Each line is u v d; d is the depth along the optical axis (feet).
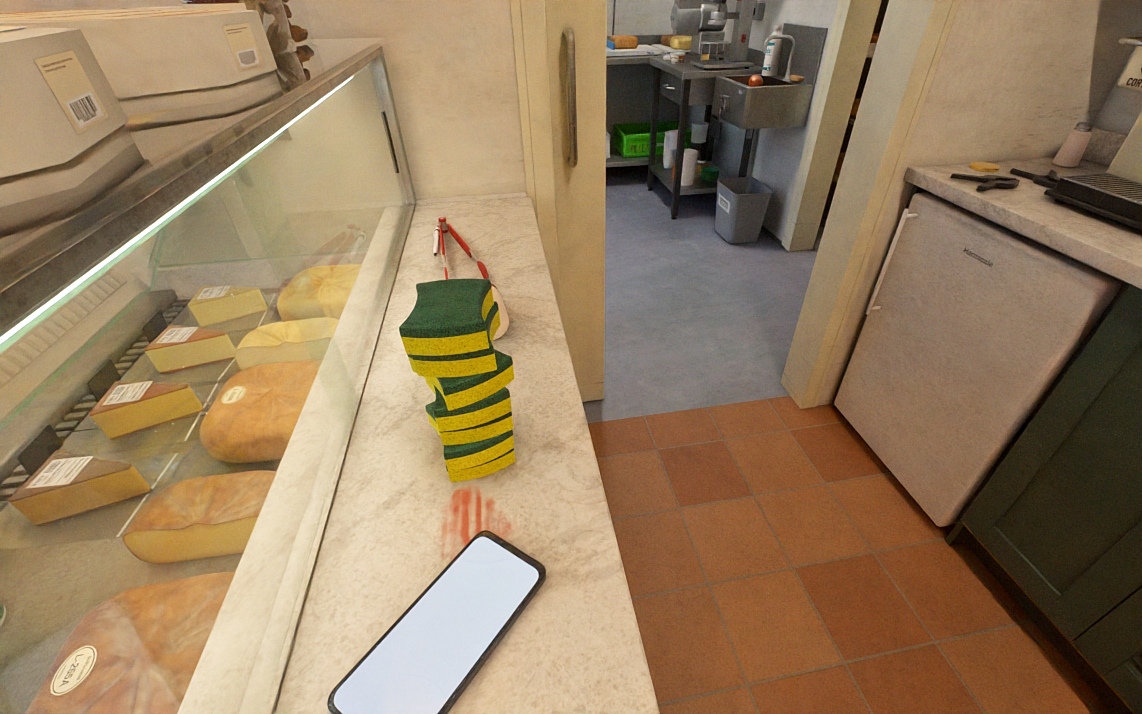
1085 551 3.525
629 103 14.022
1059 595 3.720
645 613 4.259
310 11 3.132
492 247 3.208
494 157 3.849
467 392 1.453
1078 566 3.583
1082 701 3.723
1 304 0.654
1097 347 3.280
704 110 13.156
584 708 1.167
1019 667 3.909
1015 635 4.100
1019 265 3.695
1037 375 3.660
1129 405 3.166
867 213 4.756
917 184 4.463
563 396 2.048
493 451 1.642
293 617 1.325
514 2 3.283
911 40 4.001
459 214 3.670
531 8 3.319
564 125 4.357
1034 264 3.588
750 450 5.734
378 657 1.227
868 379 5.461
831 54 8.040
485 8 3.289
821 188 9.258
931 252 4.451
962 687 3.801
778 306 8.274
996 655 3.980
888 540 4.803
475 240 3.297
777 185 10.102
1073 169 4.464
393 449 1.820
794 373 6.314
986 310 3.996
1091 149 4.634
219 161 1.205
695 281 8.980
